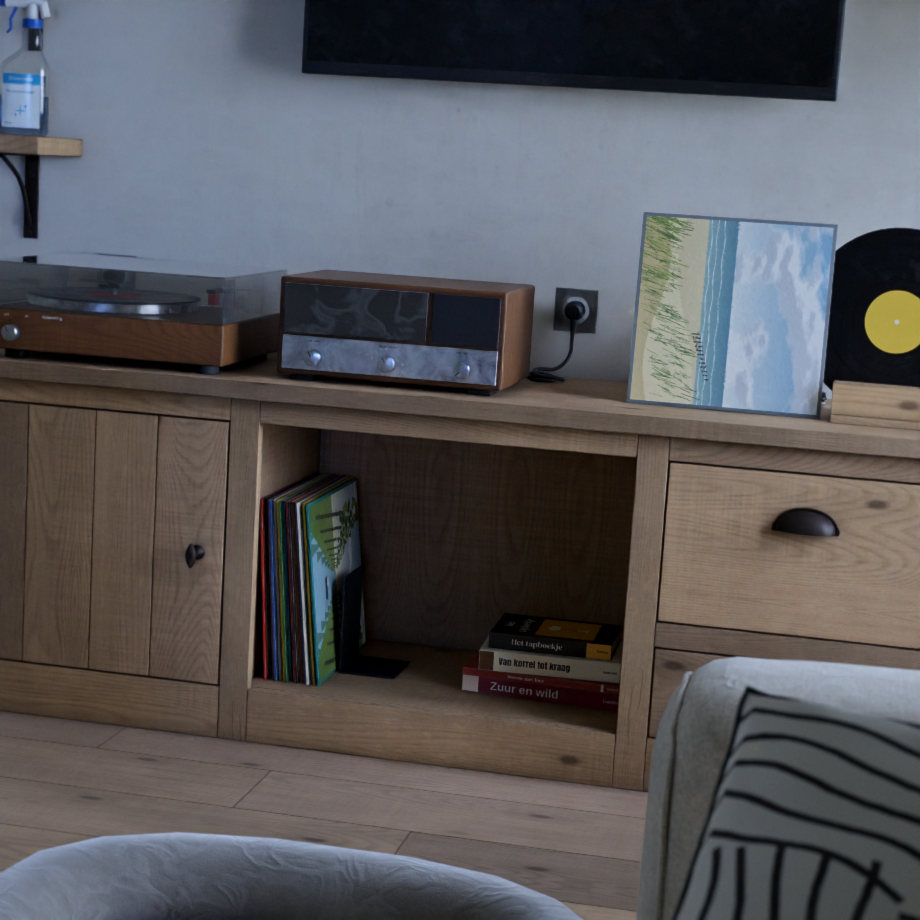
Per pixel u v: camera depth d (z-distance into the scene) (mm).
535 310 3488
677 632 3053
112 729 3258
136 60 3582
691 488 3016
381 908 2292
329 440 3576
